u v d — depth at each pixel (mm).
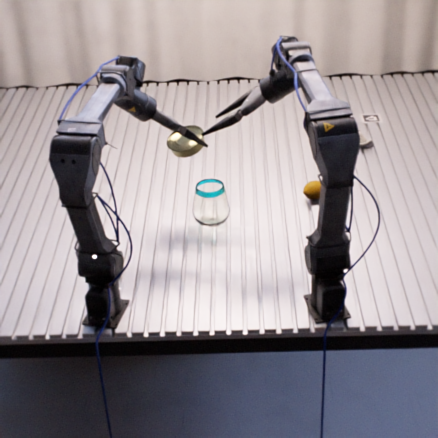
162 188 2200
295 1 2650
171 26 2720
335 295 1674
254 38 2721
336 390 2323
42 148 2454
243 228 2039
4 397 2358
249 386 2352
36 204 2157
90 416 2280
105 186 2221
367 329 1693
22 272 1903
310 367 2406
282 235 1984
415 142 2355
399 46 2747
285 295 1786
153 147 2401
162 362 2452
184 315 1744
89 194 1524
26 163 2352
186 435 2206
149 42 2750
